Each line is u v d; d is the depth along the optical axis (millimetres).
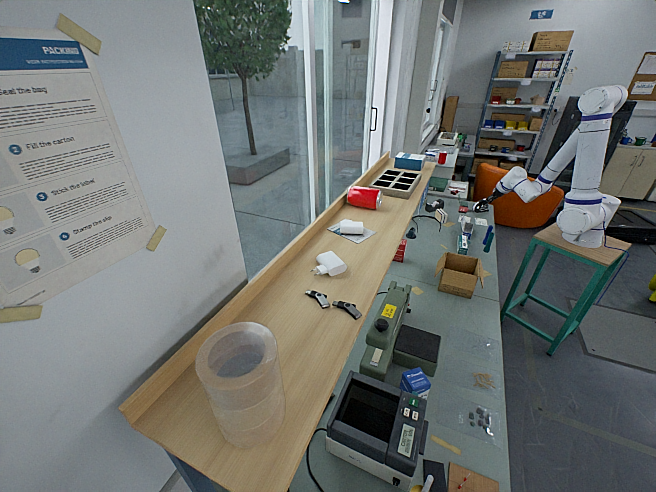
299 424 452
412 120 2314
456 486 786
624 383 1882
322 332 605
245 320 635
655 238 3227
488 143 4862
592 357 2048
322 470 823
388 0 1609
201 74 526
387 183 1264
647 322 2310
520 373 1949
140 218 477
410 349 1067
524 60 4319
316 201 1271
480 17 4287
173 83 481
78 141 379
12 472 392
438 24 2006
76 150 379
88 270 423
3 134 316
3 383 363
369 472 809
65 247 391
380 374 999
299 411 469
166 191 512
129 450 560
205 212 605
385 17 1652
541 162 4844
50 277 384
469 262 1475
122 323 491
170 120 491
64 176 373
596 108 1424
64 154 369
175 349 611
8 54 307
